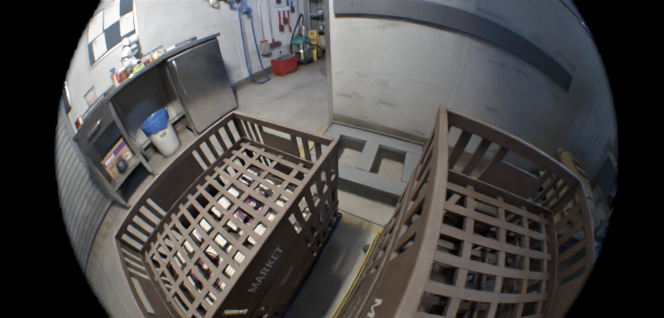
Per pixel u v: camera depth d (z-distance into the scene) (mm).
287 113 1580
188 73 1029
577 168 267
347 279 611
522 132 670
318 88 1995
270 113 1598
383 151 1178
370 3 669
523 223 181
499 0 322
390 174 1030
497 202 225
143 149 1050
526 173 177
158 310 102
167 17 783
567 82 256
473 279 319
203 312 243
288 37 2652
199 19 1168
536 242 170
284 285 339
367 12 713
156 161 1134
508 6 310
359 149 1197
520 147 164
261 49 2237
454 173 266
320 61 3017
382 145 997
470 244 184
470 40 574
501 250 161
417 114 1024
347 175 833
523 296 83
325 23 866
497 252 165
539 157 145
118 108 646
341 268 649
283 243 278
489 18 432
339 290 575
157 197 298
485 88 687
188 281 224
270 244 237
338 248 719
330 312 501
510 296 97
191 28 1145
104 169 584
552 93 394
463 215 221
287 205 262
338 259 680
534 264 402
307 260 461
